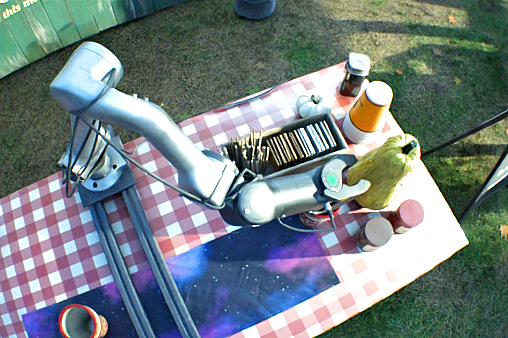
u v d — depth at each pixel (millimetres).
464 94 2103
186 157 484
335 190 622
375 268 791
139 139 903
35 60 2082
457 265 1672
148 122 426
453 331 1532
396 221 789
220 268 783
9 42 1843
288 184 596
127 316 732
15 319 704
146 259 786
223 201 541
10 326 694
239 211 539
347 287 773
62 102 407
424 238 820
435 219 839
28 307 721
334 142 835
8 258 764
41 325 706
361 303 759
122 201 837
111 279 764
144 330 700
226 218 580
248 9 2183
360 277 782
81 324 681
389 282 778
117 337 712
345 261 796
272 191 572
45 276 755
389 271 788
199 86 2040
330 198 617
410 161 645
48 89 2026
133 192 815
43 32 1939
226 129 920
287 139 832
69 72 390
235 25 2234
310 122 872
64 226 806
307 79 990
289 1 2347
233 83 2063
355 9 2352
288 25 2258
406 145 635
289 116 941
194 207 838
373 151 740
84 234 801
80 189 807
